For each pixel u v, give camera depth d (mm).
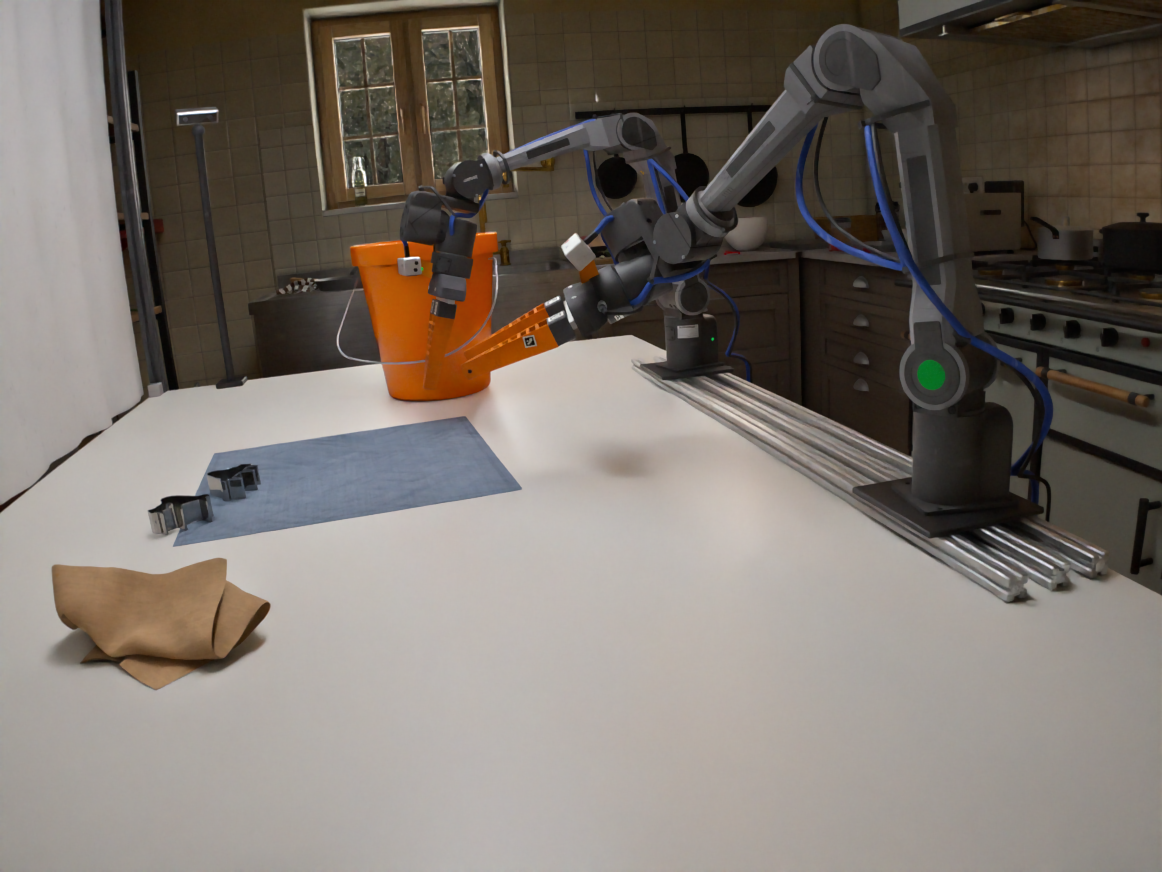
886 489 765
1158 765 384
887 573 653
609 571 704
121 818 411
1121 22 2002
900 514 703
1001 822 369
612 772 445
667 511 830
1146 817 350
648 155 1266
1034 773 399
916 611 587
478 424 1235
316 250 3638
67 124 1354
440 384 1405
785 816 397
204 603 610
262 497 963
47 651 604
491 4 3696
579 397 1359
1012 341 2103
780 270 3379
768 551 717
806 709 486
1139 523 1650
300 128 3497
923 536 691
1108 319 1664
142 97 3331
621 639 590
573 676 546
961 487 696
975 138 3115
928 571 648
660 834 393
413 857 386
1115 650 499
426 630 622
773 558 702
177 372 3651
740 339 3426
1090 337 1822
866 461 871
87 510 959
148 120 3361
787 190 3974
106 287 1509
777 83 3845
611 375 1515
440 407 1366
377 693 538
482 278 1403
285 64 3423
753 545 732
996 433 692
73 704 527
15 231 1125
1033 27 2155
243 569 756
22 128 1138
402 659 581
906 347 2726
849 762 432
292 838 400
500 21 3692
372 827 409
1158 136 2194
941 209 652
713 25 3724
